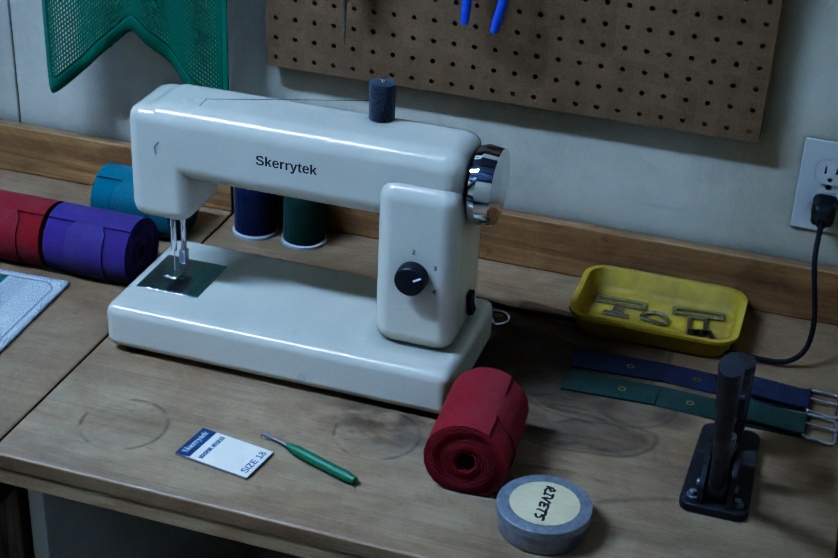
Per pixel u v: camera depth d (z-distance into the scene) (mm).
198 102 1527
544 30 1680
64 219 1743
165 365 1603
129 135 1959
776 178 1700
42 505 1534
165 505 1407
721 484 1386
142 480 1419
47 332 1653
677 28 1630
